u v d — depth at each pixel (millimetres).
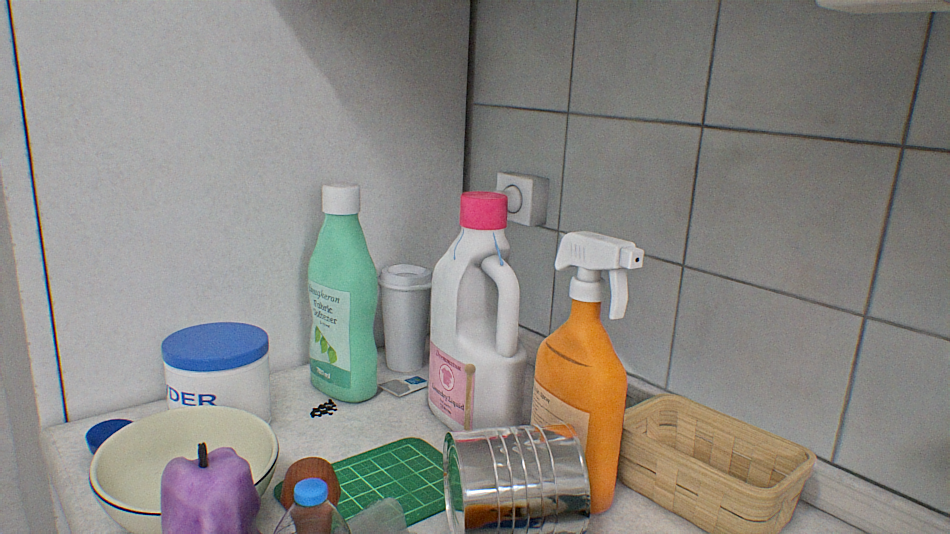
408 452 747
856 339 647
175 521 492
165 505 499
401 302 914
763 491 587
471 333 766
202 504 488
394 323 928
